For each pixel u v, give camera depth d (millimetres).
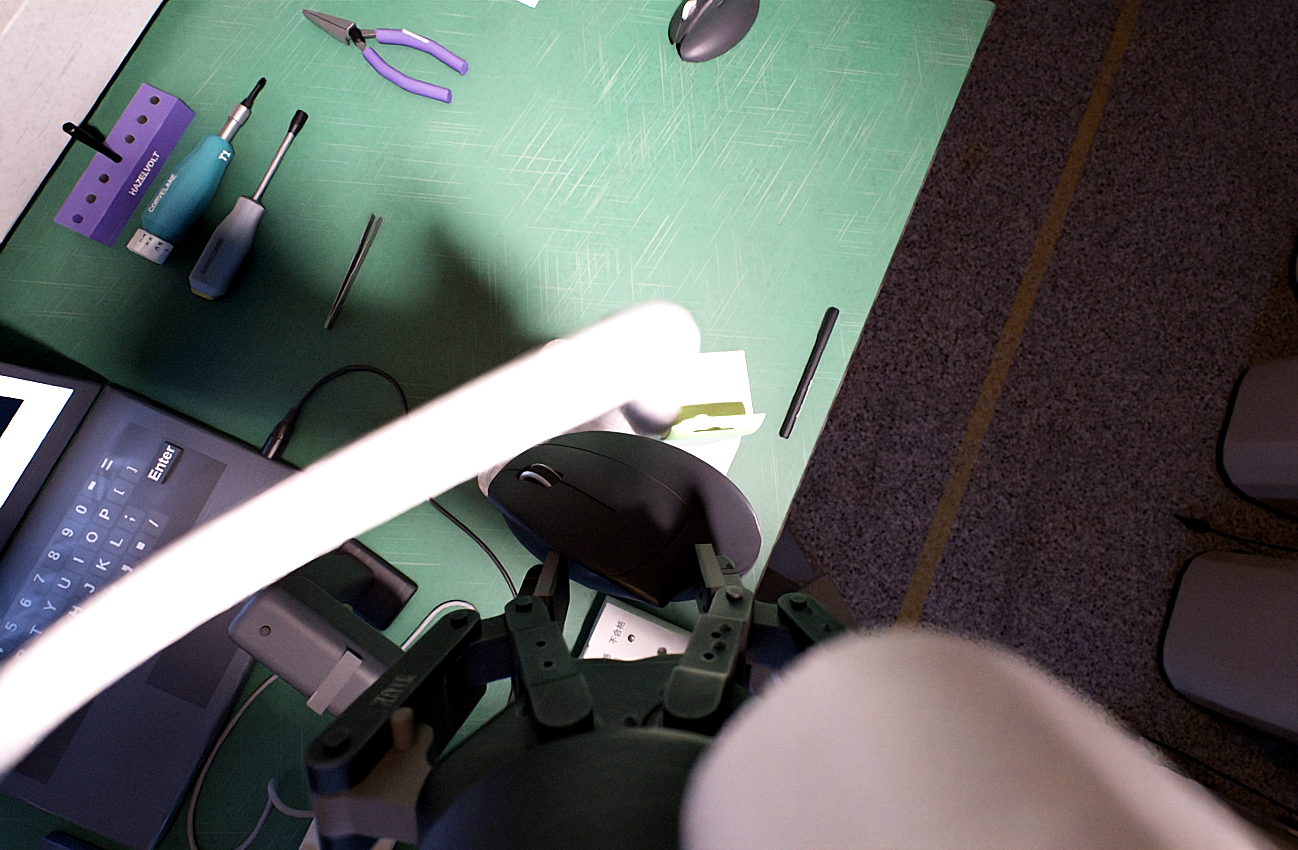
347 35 543
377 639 377
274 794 419
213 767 471
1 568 459
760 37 590
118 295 509
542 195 552
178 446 481
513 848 65
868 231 575
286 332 517
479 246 541
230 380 508
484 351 529
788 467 540
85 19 472
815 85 589
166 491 476
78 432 476
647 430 63
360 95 548
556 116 562
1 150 458
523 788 74
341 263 528
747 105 580
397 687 130
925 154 590
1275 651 1137
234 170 530
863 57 598
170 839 463
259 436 504
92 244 512
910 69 600
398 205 539
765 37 591
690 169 567
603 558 188
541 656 132
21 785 443
